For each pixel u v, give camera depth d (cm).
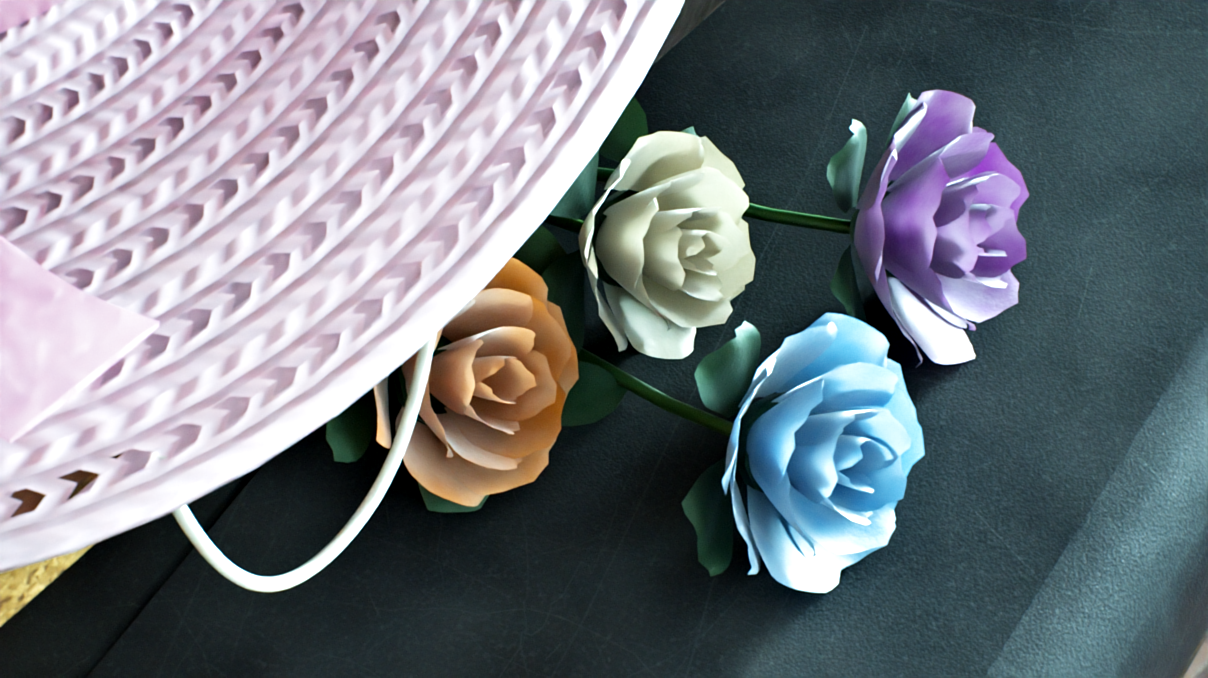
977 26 80.9
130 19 59.9
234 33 59.7
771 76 79.8
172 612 70.2
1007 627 69.9
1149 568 71.6
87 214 57.2
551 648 69.6
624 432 73.1
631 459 72.7
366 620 70.1
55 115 58.6
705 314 73.1
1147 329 75.0
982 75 79.9
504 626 70.0
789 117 79.0
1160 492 72.4
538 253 73.9
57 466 54.3
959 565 70.9
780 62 80.1
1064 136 78.6
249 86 58.8
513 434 70.5
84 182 58.0
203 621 70.0
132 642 69.7
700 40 80.6
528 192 56.8
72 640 69.9
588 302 75.5
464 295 55.8
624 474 72.4
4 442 54.5
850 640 69.7
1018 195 73.5
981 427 73.2
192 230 56.9
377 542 71.3
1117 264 76.2
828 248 76.5
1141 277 75.9
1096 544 71.3
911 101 75.0
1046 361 74.4
